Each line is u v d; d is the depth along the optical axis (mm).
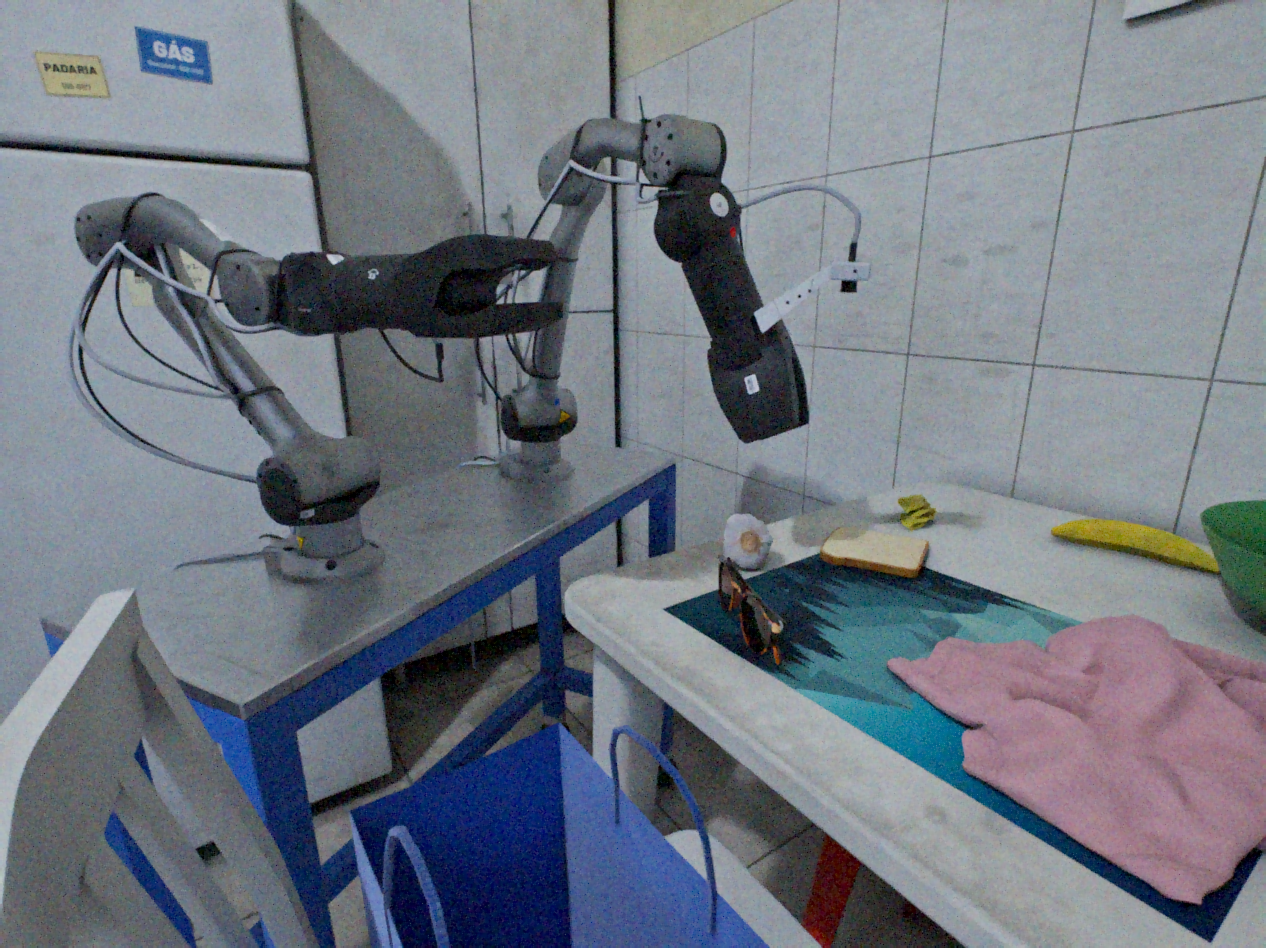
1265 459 746
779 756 439
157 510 1033
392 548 774
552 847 549
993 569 720
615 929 498
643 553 1894
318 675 546
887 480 1168
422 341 1497
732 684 518
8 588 954
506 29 1440
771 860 1202
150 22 896
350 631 587
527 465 1047
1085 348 877
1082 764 380
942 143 988
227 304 639
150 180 935
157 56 908
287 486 643
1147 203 796
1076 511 919
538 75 1501
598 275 1706
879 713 480
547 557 846
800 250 1243
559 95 1539
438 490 995
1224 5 712
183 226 662
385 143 1361
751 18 1248
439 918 291
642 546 1892
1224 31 715
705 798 1349
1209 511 634
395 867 466
